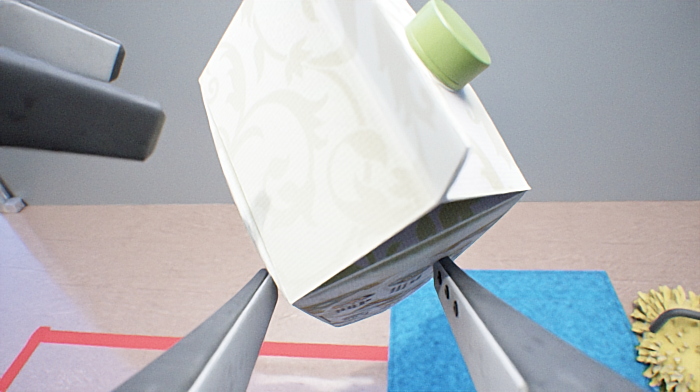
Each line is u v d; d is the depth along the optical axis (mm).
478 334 75
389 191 74
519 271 715
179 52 735
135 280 789
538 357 61
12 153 925
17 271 839
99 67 96
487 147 93
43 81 55
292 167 91
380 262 98
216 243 851
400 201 72
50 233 929
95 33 93
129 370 638
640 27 629
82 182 958
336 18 77
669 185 799
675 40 635
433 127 56
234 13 683
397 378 585
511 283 696
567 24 639
